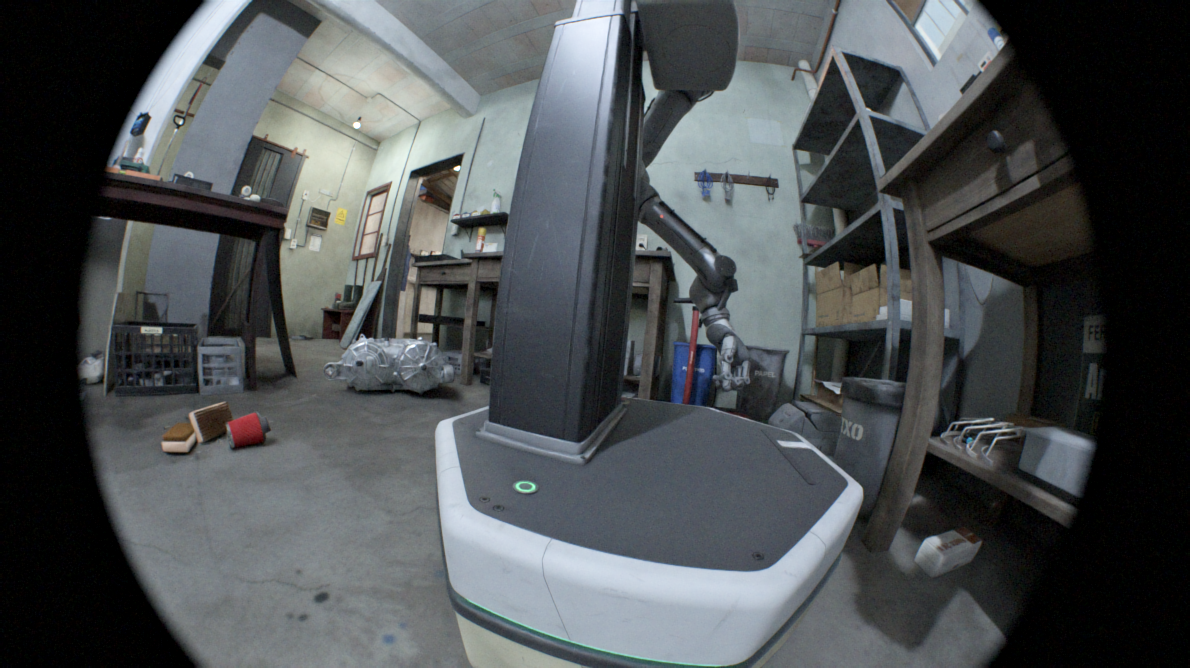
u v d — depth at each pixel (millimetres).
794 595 115
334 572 247
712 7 254
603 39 290
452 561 164
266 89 793
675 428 435
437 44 1605
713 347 1500
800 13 938
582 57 298
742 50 1524
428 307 4083
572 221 299
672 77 446
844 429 571
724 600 116
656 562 146
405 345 1228
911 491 317
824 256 1253
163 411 268
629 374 1495
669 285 1881
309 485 416
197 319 818
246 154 1332
